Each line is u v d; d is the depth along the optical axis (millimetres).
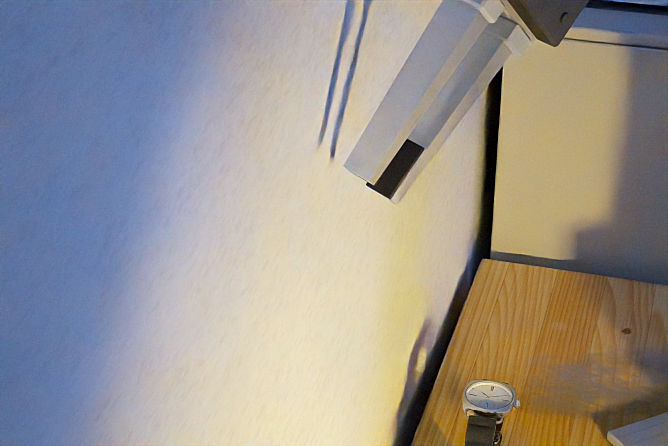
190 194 573
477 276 1288
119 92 490
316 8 714
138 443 555
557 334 1209
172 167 549
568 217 1302
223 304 634
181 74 545
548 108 1257
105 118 481
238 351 666
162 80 527
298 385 783
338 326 857
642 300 1255
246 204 647
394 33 894
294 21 680
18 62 416
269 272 698
